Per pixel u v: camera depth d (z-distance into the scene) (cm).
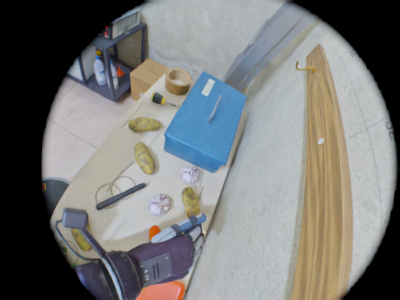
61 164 95.1
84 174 38.4
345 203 13.1
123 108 128.3
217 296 26.6
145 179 44.5
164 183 46.2
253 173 38.8
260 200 30.0
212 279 31.5
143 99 53.3
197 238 24.2
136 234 38.7
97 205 36.0
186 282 38.9
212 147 45.1
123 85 126.5
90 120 113.7
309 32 47.8
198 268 41.4
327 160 17.0
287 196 23.5
